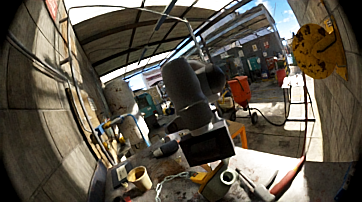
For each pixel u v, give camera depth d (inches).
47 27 9.44
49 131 9.50
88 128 27.74
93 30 51.82
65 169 9.47
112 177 19.06
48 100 11.33
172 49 187.31
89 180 14.60
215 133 9.33
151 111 142.77
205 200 10.09
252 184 8.85
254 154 13.61
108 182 18.10
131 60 152.01
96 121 40.43
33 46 5.79
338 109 9.69
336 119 10.80
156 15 75.57
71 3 21.04
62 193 5.65
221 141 9.18
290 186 5.80
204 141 9.62
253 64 179.08
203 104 9.63
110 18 50.85
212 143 8.94
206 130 9.83
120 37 81.13
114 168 22.81
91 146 23.90
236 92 79.37
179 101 9.88
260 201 6.37
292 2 26.92
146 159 24.40
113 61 120.52
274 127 58.62
